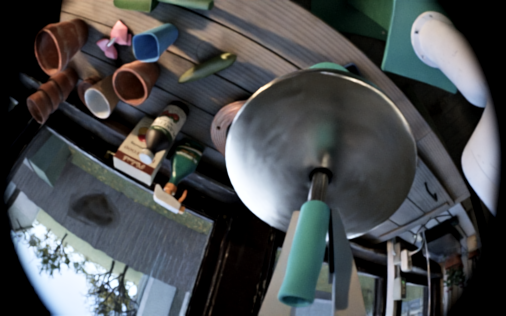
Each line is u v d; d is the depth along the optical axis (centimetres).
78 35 38.5
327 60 41.3
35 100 39.5
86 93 46.5
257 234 76.4
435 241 91.7
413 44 30.0
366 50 106.7
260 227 78.5
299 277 5.8
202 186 75.7
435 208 64.4
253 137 10.8
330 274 7.1
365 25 94.4
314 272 6.0
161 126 50.3
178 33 42.6
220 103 55.9
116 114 66.4
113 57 47.5
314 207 8.1
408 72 35.4
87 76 55.3
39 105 40.9
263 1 34.6
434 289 119.8
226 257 66.6
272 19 37.2
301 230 7.4
